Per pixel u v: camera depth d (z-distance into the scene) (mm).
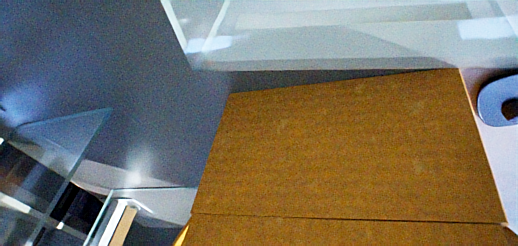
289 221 200
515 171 323
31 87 360
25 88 363
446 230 166
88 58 303
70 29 276
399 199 186
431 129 208
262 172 232
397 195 188
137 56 289
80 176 553
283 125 255
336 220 191
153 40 270
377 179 199
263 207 213
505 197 366
